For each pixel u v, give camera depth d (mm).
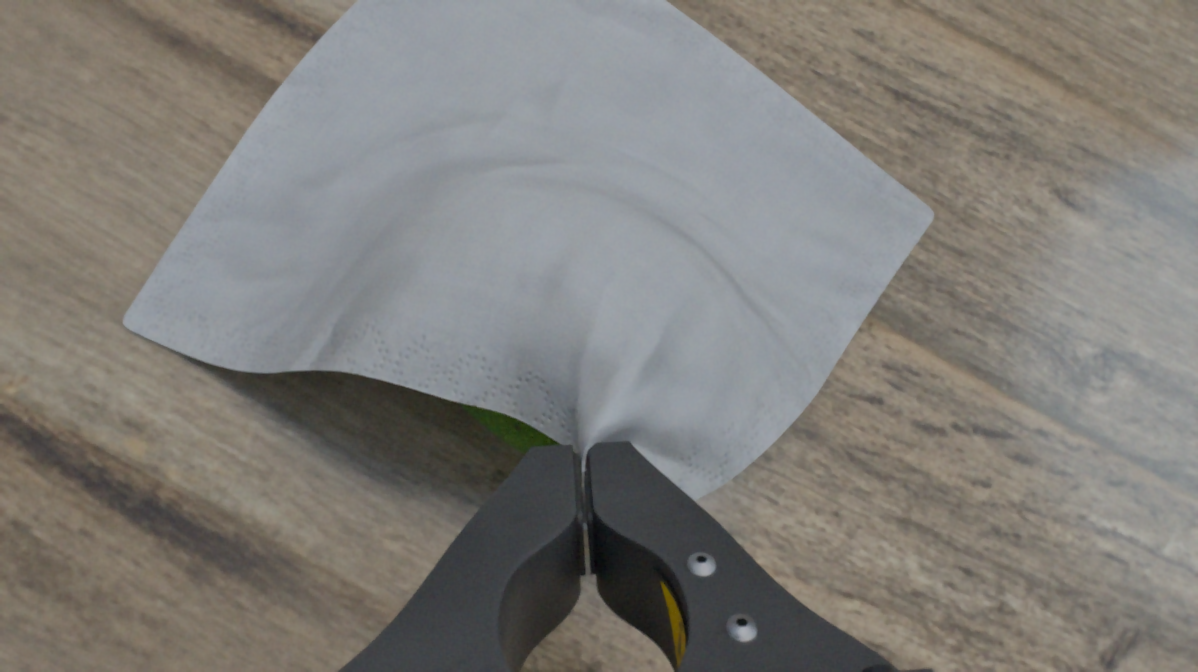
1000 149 317
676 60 304
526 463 165
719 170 288
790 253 280
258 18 282
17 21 266
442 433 243
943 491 263
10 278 237
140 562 217
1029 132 322
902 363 277
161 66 269
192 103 267
